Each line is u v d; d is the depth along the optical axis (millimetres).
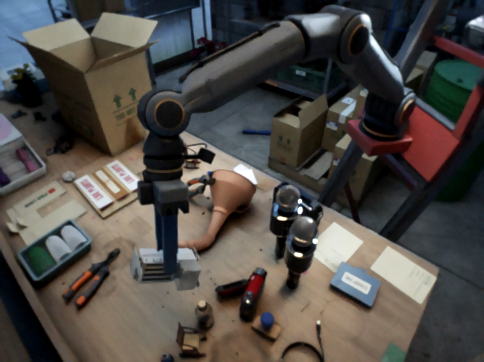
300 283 766
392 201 2176
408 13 2860
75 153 1230
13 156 1225
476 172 1971
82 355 642
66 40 1237
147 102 434
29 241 883
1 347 428
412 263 792
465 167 1926
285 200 670
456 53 890
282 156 2339
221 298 742
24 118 1484
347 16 552
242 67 478
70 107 1214
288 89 3250
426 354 1382
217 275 791
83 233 859
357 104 2042
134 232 908
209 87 463
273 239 874
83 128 1240
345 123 2227
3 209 994
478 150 1825
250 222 926
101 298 747
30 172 1109
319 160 2378
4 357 412
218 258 831
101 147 1218
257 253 840
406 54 1009
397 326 669
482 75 680
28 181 1086
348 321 685
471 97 727
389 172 2424
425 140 895
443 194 2112
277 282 770
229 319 701
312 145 2363
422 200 939
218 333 677
